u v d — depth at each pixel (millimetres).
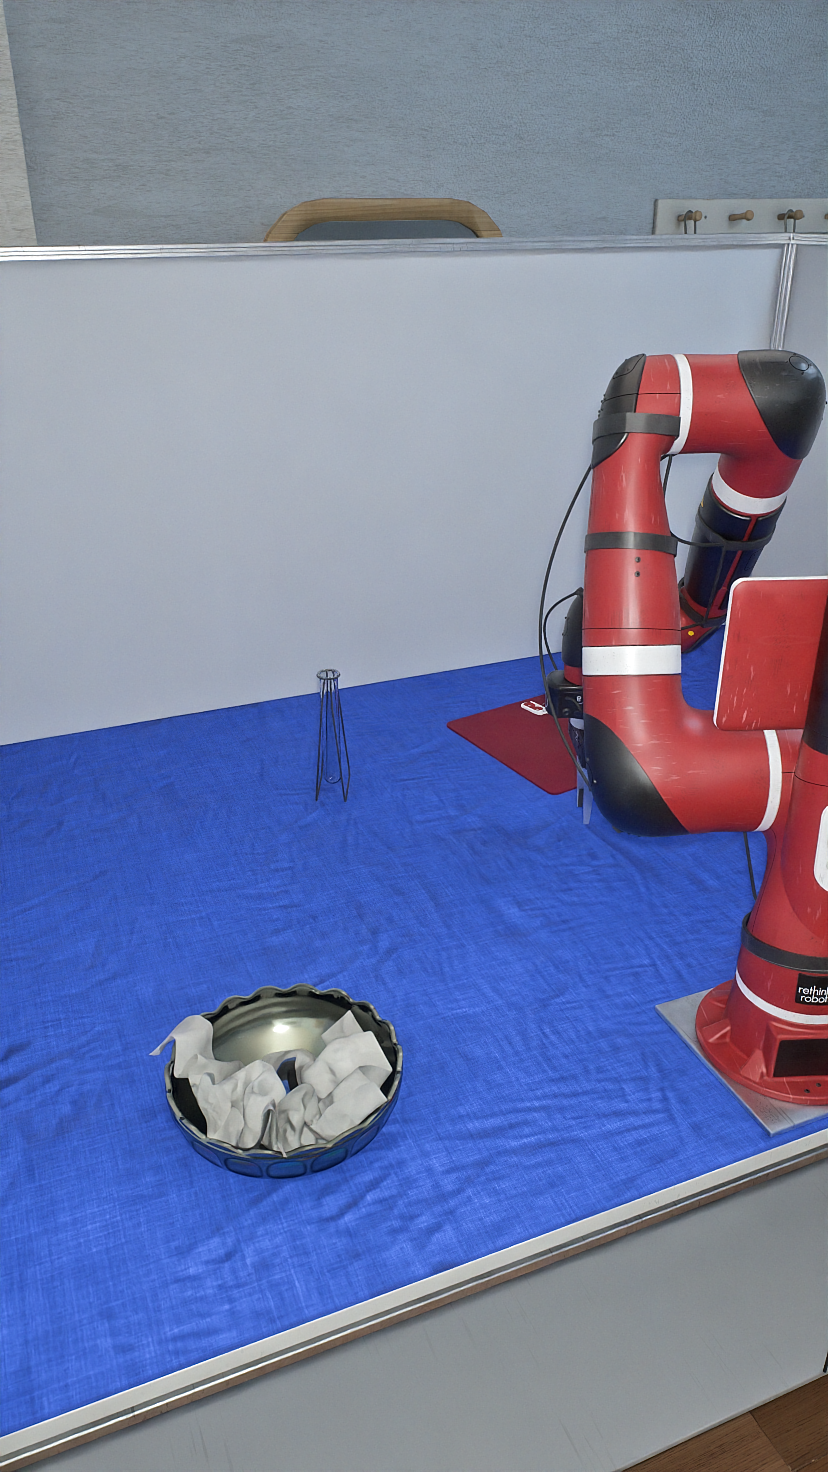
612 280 2078
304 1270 1022
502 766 1915
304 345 1905
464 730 2033
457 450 2099
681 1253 1692
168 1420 1463
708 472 2345
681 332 2181
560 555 2287
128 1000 1363
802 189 2929
